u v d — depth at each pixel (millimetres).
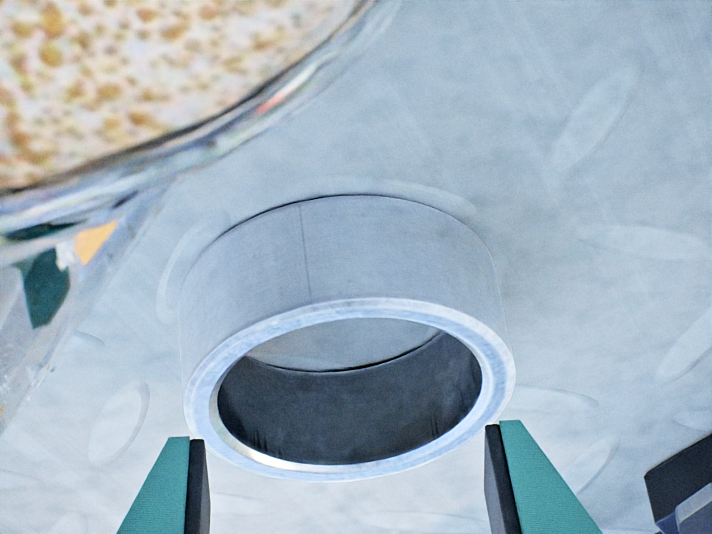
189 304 245
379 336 269
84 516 306
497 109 229
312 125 228
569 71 224
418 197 242
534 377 284
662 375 288
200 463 216
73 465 291
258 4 118
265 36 116
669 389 292
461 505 318
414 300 229
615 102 230
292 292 230
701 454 305
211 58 114
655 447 308
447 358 264
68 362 266
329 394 271
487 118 230
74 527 309
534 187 243
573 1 214
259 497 307
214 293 239
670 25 219
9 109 108
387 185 239
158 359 268
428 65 221
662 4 216
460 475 308
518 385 286
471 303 236
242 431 256
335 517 316
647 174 244
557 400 291
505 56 221
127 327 260
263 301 231
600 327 274
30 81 110
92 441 285
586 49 221
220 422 249
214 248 243
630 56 223
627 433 303
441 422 260
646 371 287
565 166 240
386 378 272
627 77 226
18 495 298
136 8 115
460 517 321
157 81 112
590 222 251
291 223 237
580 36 219
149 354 266
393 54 218
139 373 270
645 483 313
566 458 308
